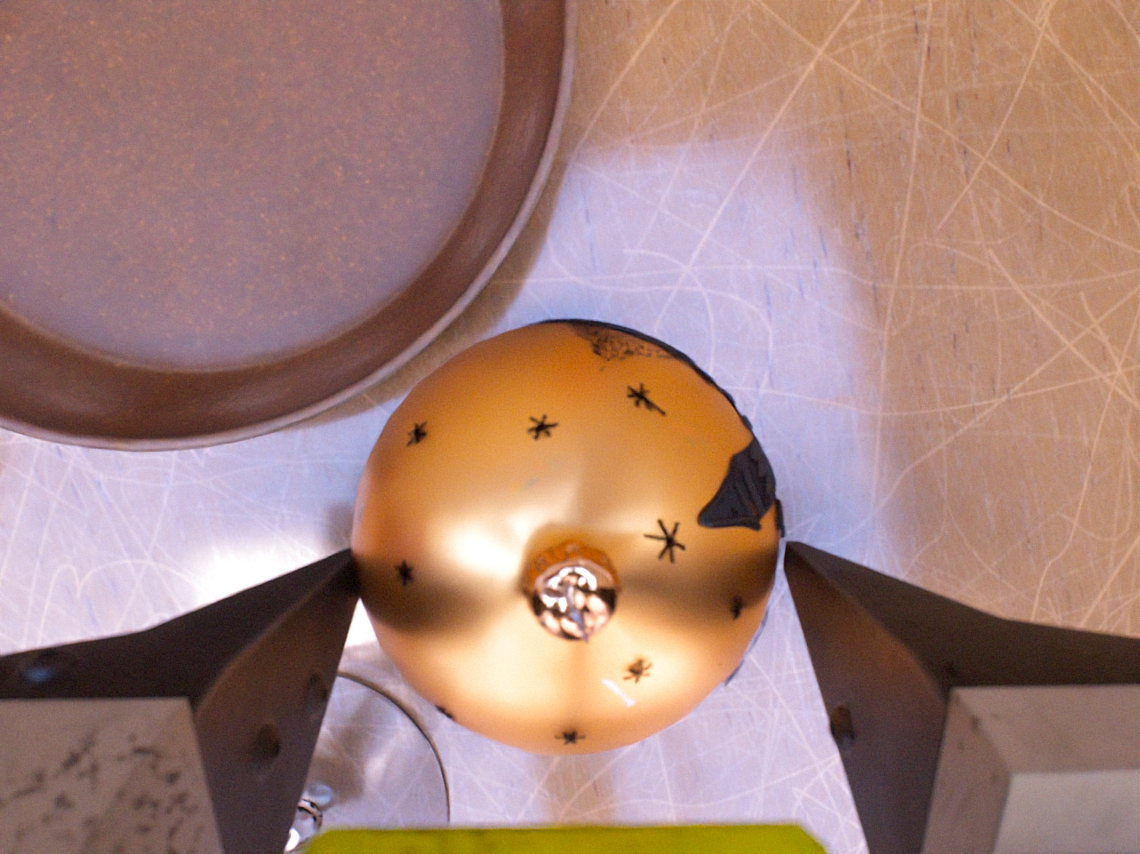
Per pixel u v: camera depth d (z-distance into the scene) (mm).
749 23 182
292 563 183
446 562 112
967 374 187
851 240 185
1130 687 77
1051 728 72
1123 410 188
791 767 189
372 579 123
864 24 183
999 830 69
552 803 187
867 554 187
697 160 183
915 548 188
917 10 183
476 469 113
